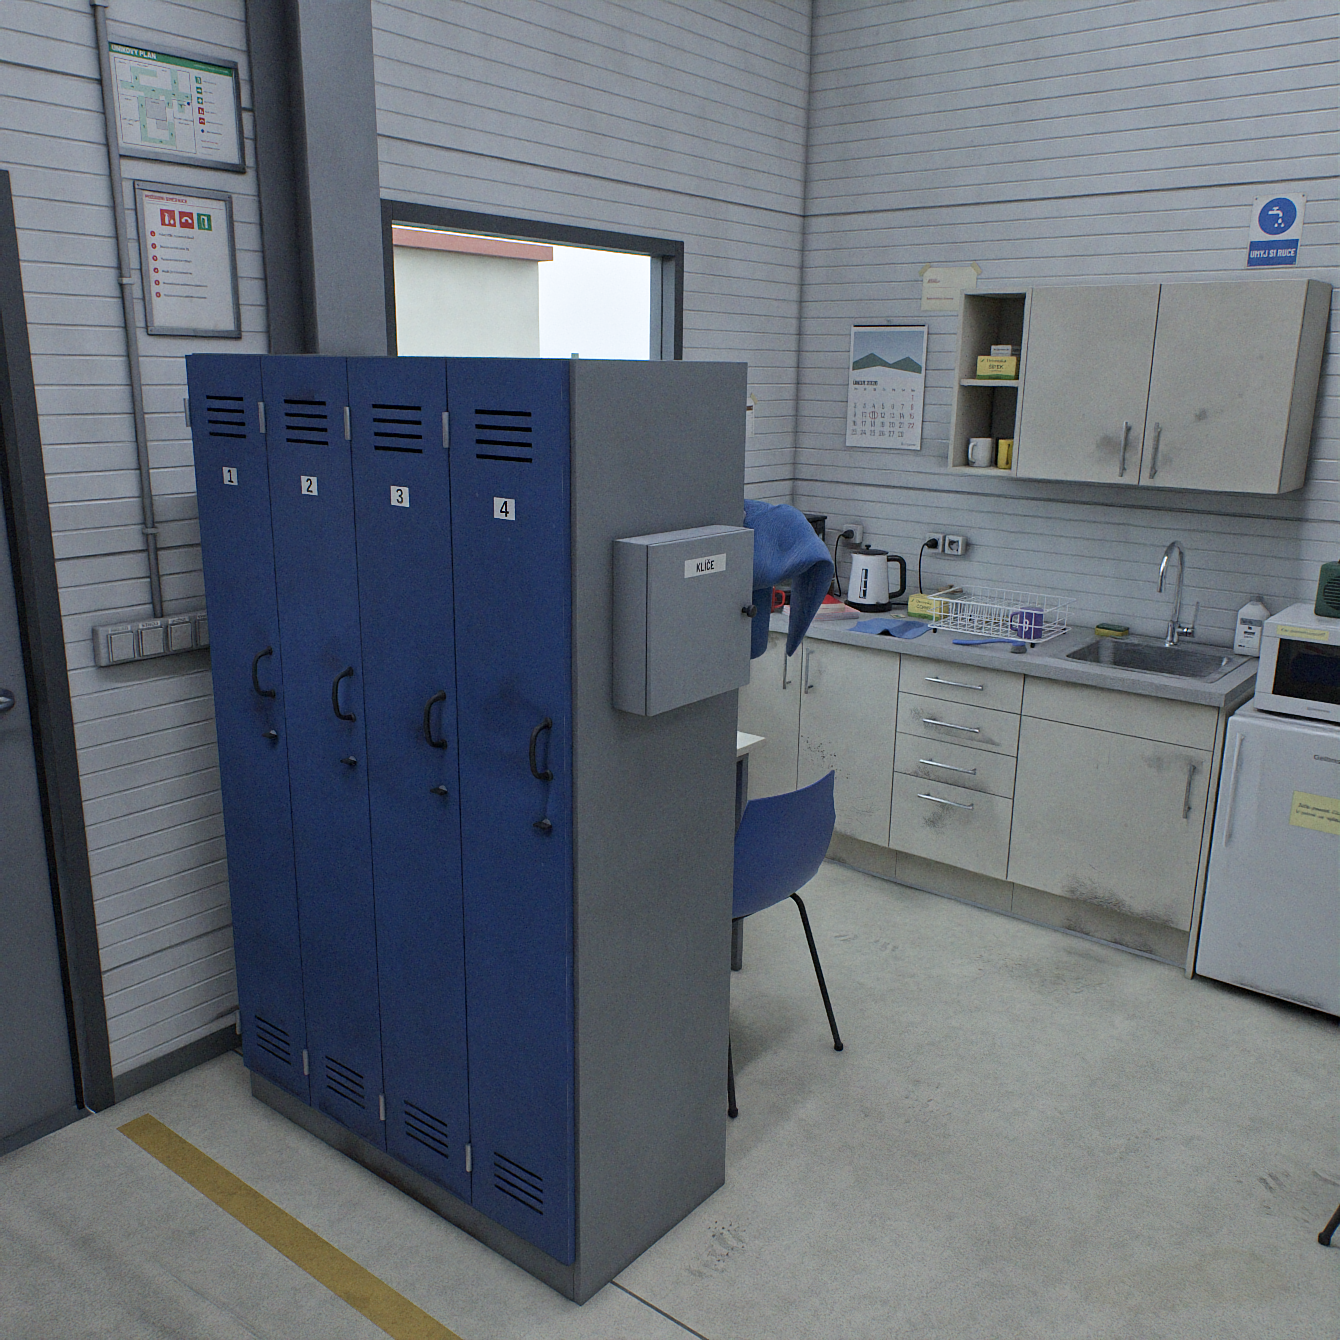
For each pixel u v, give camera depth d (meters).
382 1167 2.752
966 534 4.534
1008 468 4.127
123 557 2.812
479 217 3.455
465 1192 2.531
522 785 2.187
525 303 17.576
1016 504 4.393
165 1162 2.810
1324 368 3.714
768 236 4.549
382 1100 2.648
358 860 2.548
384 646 2.359
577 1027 2.250
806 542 2.429
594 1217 2.384
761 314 4.596
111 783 2.881
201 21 2.751
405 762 2.387
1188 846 3.655
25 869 2.811
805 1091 3.119
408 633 2.306
